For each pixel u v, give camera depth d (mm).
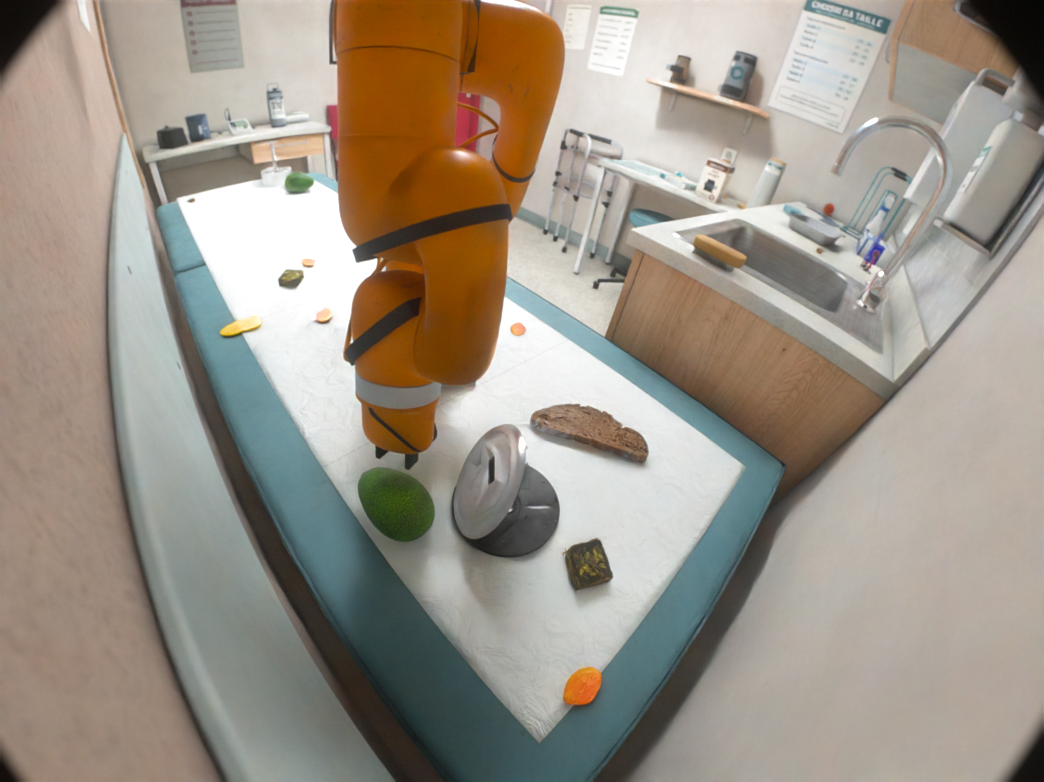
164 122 1507
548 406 583
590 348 709
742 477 540
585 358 683
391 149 198
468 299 237
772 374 584
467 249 219
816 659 238
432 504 394
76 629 66
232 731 91
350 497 429
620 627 370
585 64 2097
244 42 1515
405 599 362
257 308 657
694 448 567
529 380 618
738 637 396
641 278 688
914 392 384
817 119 1416
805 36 1237
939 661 134
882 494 320
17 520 62
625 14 1748
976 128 447
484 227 219
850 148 519
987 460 190
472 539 409
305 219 977
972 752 82
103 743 51
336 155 2367
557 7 1978
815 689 212
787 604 351
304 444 469
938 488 233
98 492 114
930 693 125
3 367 77
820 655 238
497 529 422
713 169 1618
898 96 838
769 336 561
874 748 131
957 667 120
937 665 133
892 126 451
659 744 338
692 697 371
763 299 539
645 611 385
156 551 122
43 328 113
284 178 1172
